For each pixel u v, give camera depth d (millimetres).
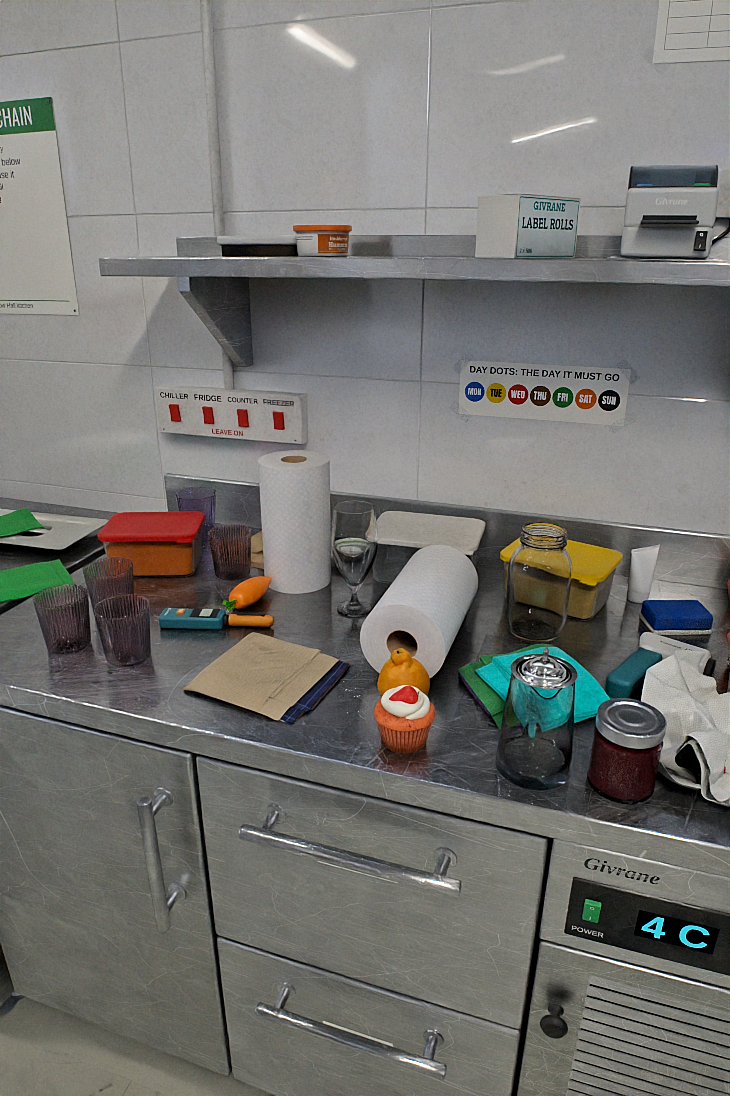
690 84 1087
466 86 1187
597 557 1241
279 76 1275
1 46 1421
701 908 788
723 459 1267
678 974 835
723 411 1240
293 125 1298
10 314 1647
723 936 791
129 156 1420
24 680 1046
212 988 1148
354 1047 998
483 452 1405
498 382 1345
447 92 1199
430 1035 1011
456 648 1132
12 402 1738
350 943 1000
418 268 1068
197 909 1084
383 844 911
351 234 1336
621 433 1308
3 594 1289
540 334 1292
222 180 1377
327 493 1281
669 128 1117
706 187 936
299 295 1411
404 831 891
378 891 944
